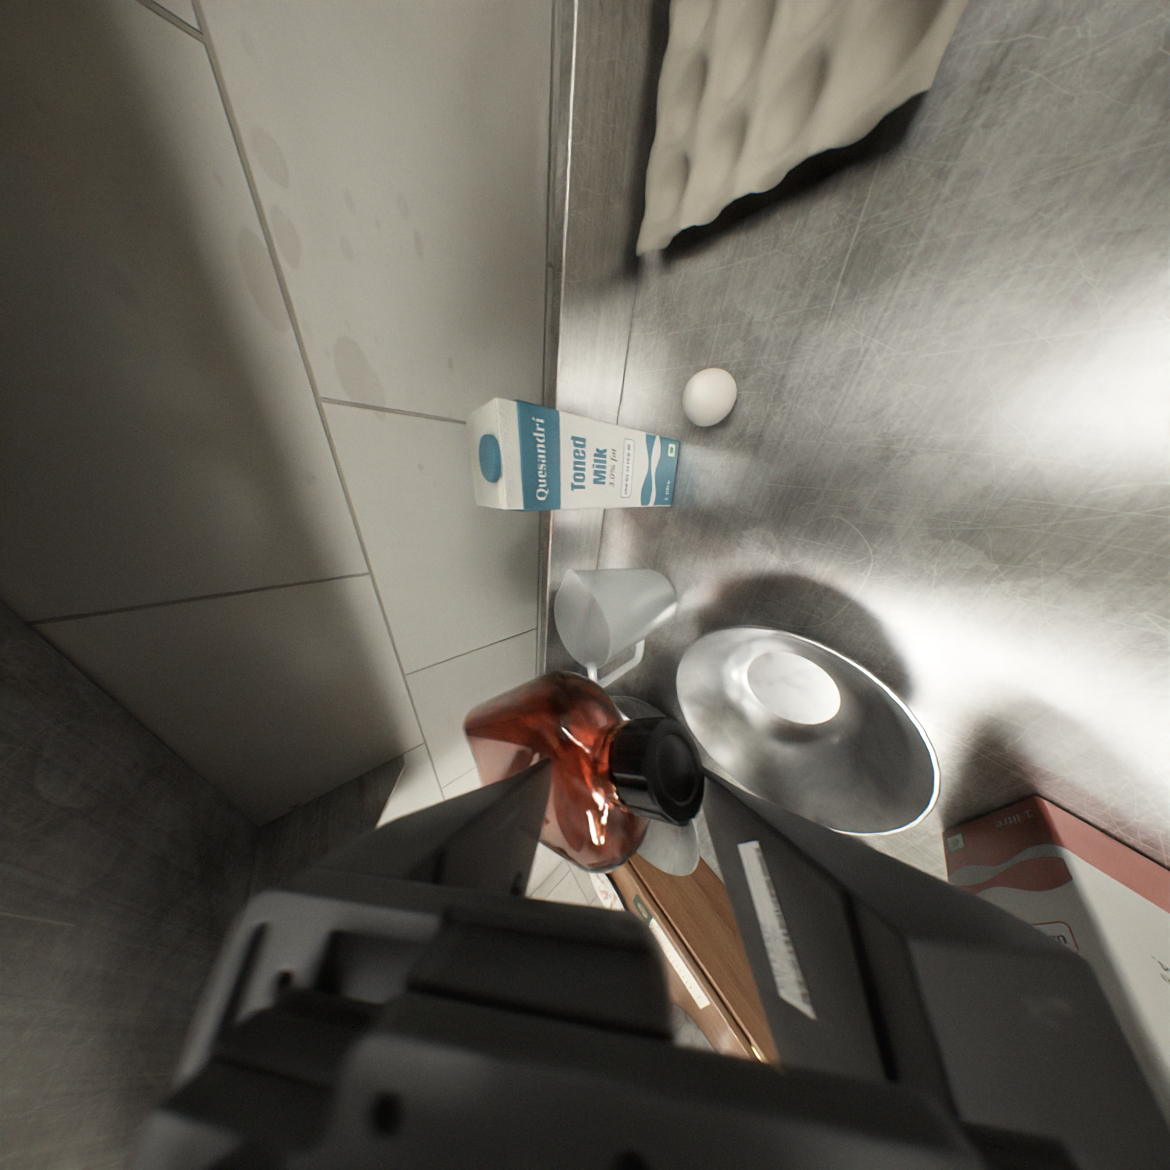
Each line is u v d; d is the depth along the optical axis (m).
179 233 0.135
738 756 0.257
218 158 0.134
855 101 0.145
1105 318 0.115
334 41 0.139
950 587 0.166
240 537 0.194
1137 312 0.111
